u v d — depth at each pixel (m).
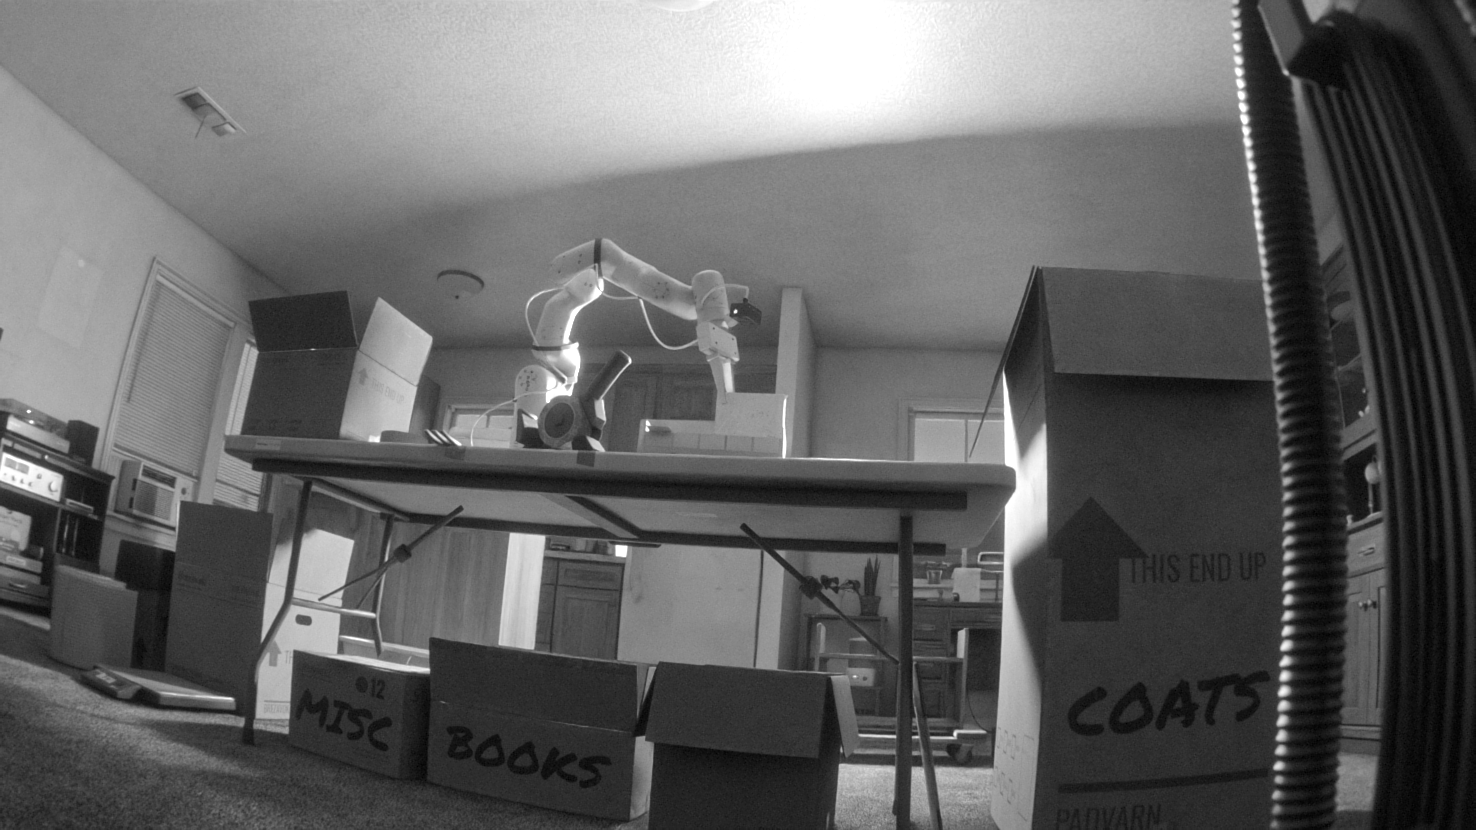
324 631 2.290
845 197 3.729
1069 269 1.579
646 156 3.503
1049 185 3.438
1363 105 0.243
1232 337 1.443
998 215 3.739
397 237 4.293
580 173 3.653
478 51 2.801
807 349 5.025
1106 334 1.484
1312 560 0.306
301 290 5.028
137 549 2.146
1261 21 0.344
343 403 1.688
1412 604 0.213
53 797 0.700
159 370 3.881
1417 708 0.208
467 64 2.874
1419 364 0.234
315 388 1.718
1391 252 0.265
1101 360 1.455
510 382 5.812
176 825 0.828
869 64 2.814
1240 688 1.293
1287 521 0.326
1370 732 2.077
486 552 3.110
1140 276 1.549
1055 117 2.969
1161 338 1.463
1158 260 3.935
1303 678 0.293
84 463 2.923
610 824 1.537
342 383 1.705
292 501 5.187
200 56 2.622
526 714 1.669
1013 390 1.959
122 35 2.373
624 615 4.404
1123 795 1.276
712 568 4.411
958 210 3.739
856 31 2.647
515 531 2.237
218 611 2.018
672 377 5.267
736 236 4.164
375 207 3.962
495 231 4.216
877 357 5.448
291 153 3.420
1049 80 2.761
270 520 2.060
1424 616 0.216
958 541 2.010
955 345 5.314
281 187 3.724
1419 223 0.214
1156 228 3.641
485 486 1.625
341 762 1.647
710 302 1.874
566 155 3.509
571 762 1.629
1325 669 0.289
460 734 1.671
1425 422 0.229
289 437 1.680
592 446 1.615
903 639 1.520
